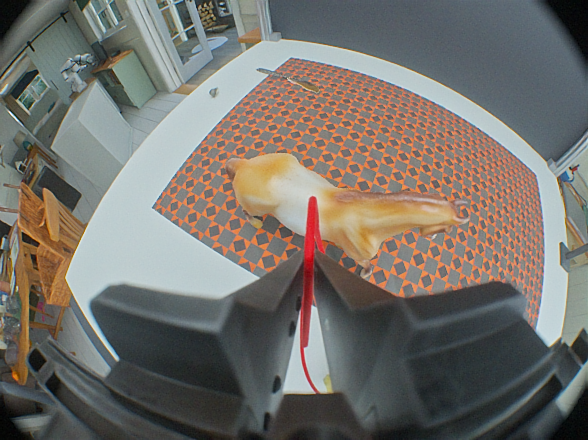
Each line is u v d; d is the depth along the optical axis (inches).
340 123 13.30
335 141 12.71
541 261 8.01
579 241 11.10
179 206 11.92
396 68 16.33
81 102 38.08
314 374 8.16
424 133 12.68
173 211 11.84
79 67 47.61
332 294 2.34
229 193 11.91
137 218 11.98
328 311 2.54
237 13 32.41
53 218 19.44
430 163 11.69
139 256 10.98
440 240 9.86
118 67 54.04
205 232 11.15
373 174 11.64
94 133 41.79
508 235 9.29
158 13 43.41
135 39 49.09
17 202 31.87
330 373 2.37
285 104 14.44
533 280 7.73
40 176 39.83
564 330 11.66
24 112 72.68
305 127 13.34
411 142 12.40
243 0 29.10
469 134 12.59
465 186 10.90
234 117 14.37
